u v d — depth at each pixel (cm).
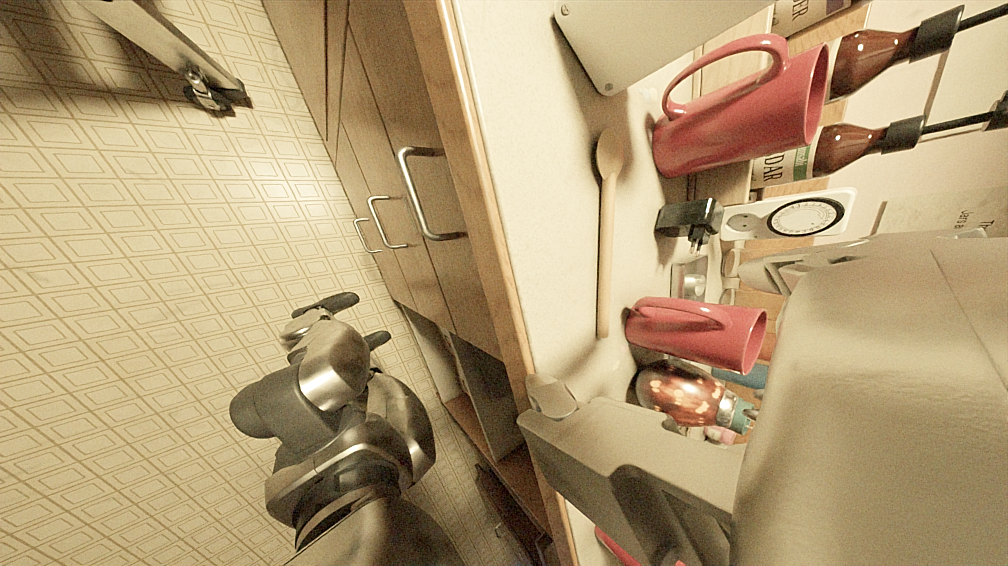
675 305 20.5
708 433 58.2
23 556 58.5
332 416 29.2
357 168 51.3
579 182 18.8
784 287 9.8
